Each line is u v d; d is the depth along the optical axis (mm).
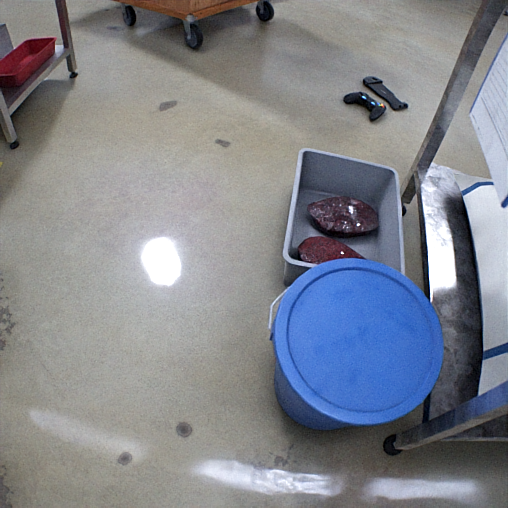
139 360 851
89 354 846
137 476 706
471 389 645
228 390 830
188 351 872
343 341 616
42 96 1388
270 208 1113
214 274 986
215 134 1273
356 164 1054
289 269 893
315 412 606
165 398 809
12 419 733
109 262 983
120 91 1400
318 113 1382
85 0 2062
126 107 1340
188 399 812
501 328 614
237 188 1146
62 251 991
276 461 748
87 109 1332
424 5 2490
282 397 743
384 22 2062
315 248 992
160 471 718
